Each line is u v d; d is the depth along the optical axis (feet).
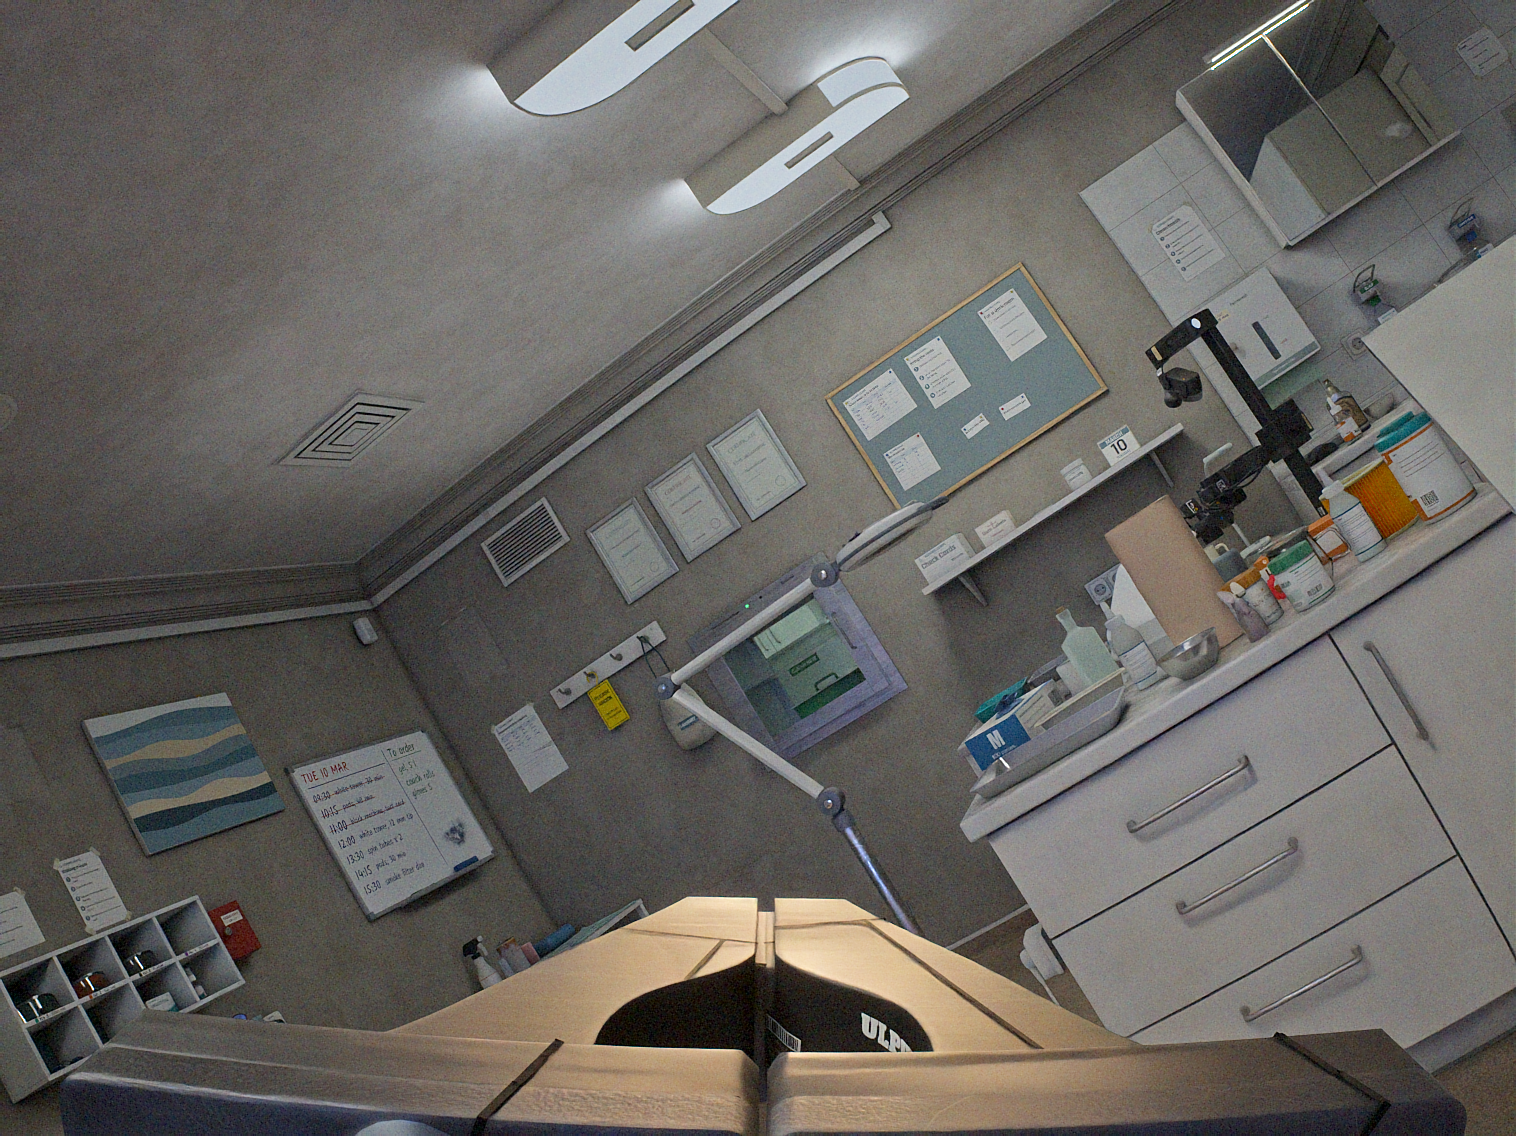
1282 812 5.735
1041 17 11.959
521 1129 0.208
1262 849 5.768
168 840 10.554
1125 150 12.902
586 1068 0.230
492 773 15.441
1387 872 5.589
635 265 12.246
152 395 8.949
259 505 12.129
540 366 13.274
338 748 13.636
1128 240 12.913
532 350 12.733
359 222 8.588
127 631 11.594
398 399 11.789
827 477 14.024
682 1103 0.217
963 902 13.743
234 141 6.908
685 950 0.391
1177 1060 0.233
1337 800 5.655
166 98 6.199
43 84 5.512
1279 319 12.116
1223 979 5.838
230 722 12.203
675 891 14.768
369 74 7.114
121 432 9.138
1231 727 5.798
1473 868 5.462
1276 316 12.123
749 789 14.438
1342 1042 0.236
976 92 12.948
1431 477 5.574
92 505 9.889
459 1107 0.211
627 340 14.088
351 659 14.835
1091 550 13.198
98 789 10.238
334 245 8.664
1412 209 12.006
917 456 13.670
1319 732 5.673
